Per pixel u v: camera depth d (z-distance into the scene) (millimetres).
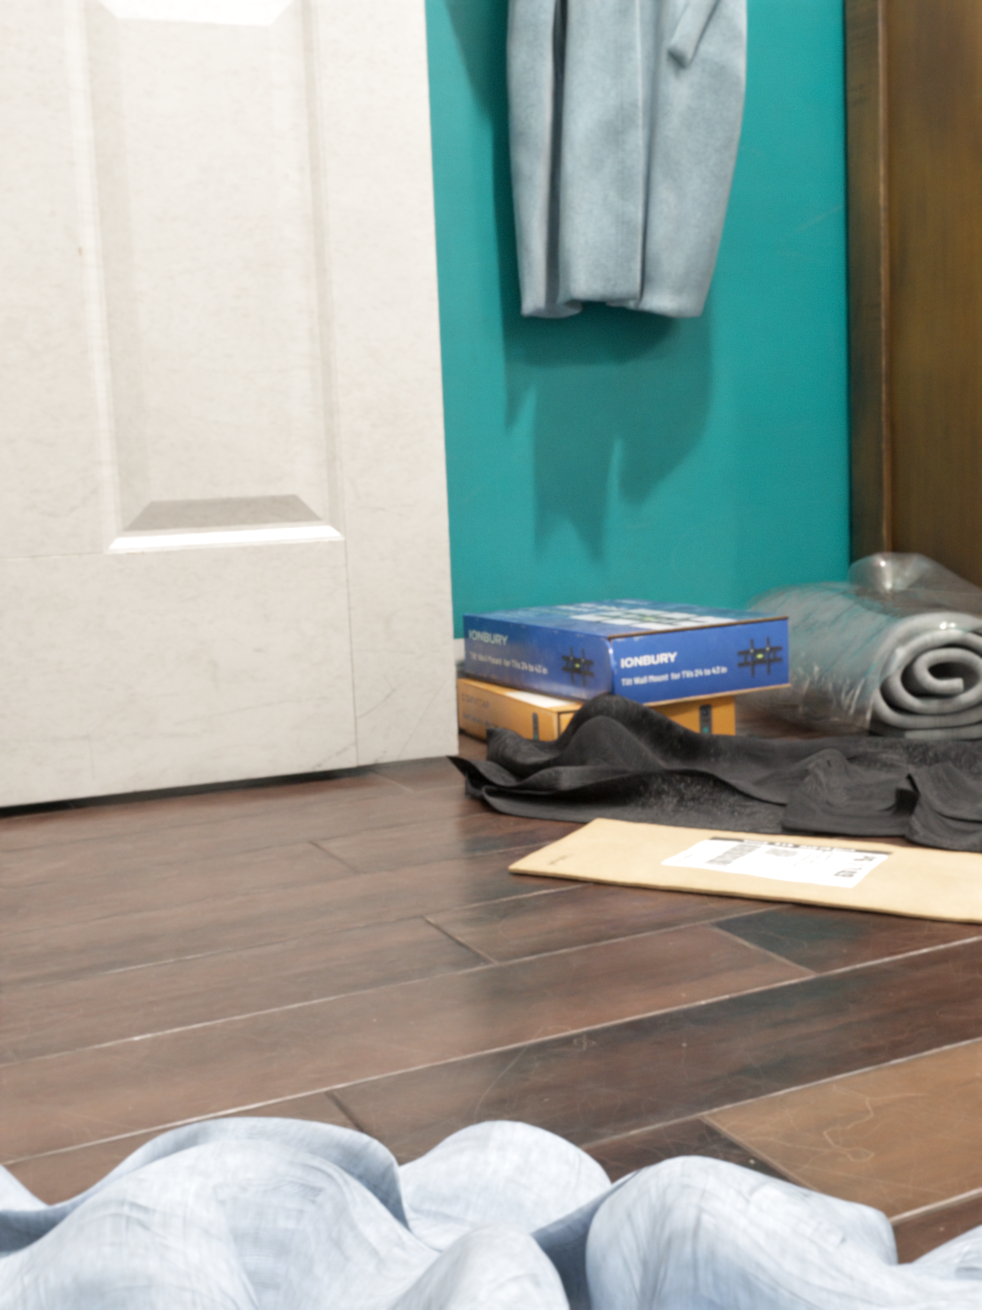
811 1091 763
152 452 1469
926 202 1862
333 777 1580
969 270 1808
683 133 1747
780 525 2013
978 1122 721
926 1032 833
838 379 2033
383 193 1518
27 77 1394
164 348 1462
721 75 1736
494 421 1814
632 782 1376
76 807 1489
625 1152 705
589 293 1727
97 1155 726
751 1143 709
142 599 1478
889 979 917
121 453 1464
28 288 1413
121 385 1457
